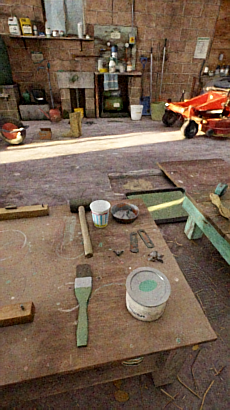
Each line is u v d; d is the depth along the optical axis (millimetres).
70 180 2067
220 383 746
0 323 491
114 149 2867
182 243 1342
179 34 4418
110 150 2833
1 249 718
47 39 4065
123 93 4882
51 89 4566
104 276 631
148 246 734
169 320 523
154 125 4112
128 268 657
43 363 444
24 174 2168
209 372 773
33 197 1789
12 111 4164
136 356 460
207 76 4581
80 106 4873
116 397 709
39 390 629
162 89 4990
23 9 3762
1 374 427
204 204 1156
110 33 4176
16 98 4122
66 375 661
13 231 797
